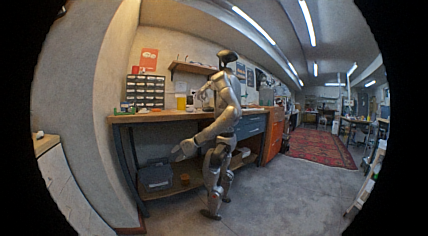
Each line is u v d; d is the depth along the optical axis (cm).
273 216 48.6
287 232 26.0
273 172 116.7
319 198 41.0
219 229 45.8
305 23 76.9
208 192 56.8
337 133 176.6
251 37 130.7
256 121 116.1
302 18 70.8
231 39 138.1
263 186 93.3
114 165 39.0
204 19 94.8
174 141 124.7
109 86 42.5
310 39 106.1
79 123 20.0
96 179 22.2
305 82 394.4
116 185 31.9
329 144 145.7
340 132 170.5
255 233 36.5
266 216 51.1
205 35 130.1
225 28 111.8
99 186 22.3
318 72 230.8
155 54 102.2
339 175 48.3
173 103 121.7
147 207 58.1
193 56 131.4
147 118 49.7
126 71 83.6
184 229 44.1
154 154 109.8
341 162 67.1
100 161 25.6
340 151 95.7
